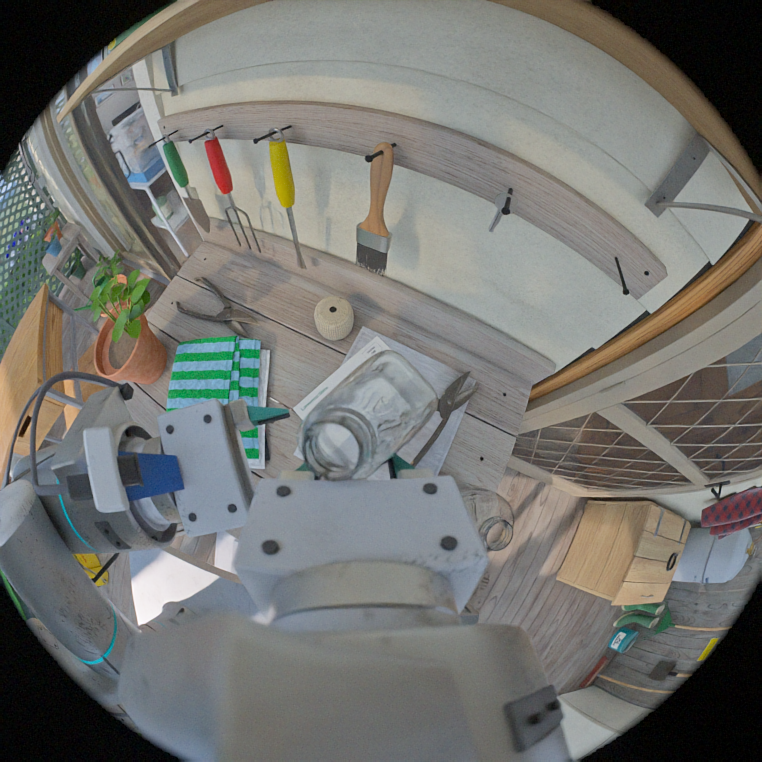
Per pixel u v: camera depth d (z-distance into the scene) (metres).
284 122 0.270
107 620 0.073
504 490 1.387
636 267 0.237
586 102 0.122
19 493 0.050
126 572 1.017
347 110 0.236
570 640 1.070
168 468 0.143
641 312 0.314
